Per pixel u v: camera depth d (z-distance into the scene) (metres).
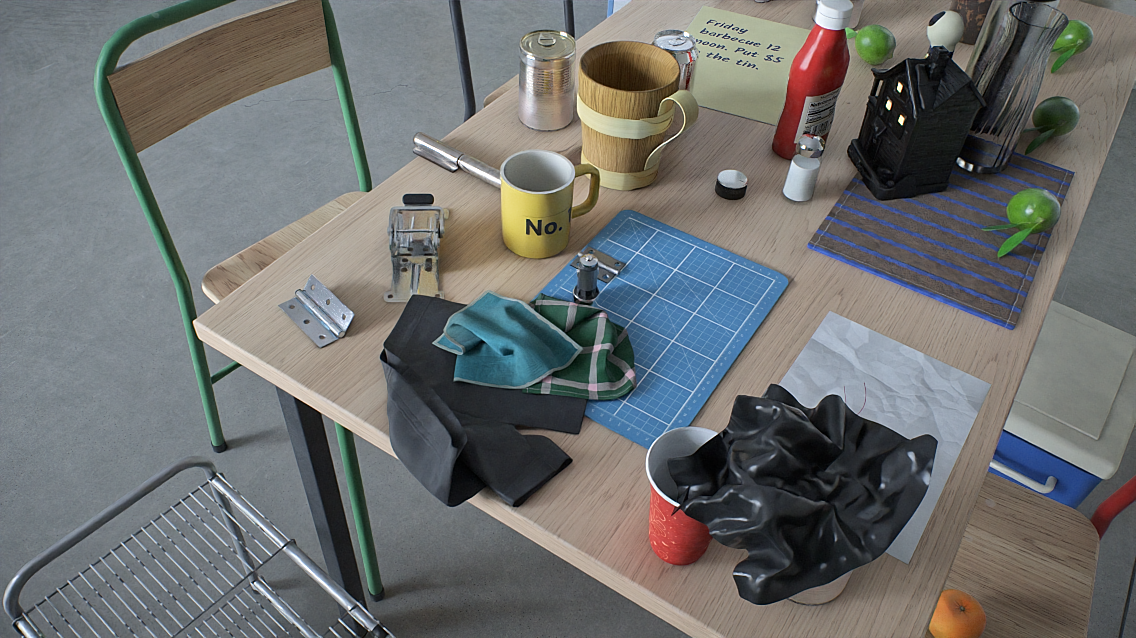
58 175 2.280
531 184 1.048
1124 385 1.568
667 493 0.775
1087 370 1.583
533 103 1.186
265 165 2.350
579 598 1.536
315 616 1.492
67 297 1.980
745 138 1.224
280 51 1.363
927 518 0.809
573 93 1.203
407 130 2.492
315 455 1.109
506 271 1.014
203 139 2.418
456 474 0.817
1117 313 2.104
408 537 1.603
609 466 0.833
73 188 2.246
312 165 2.359
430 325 0.945
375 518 1.627
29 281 2.009
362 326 0.944
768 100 1.292
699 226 1.086
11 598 1.097
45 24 2.805
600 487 0.817
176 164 2.335
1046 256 1.077
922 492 0.668
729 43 1.405
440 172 1.138
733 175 1.128
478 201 1.100
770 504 0.636
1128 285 2.176
